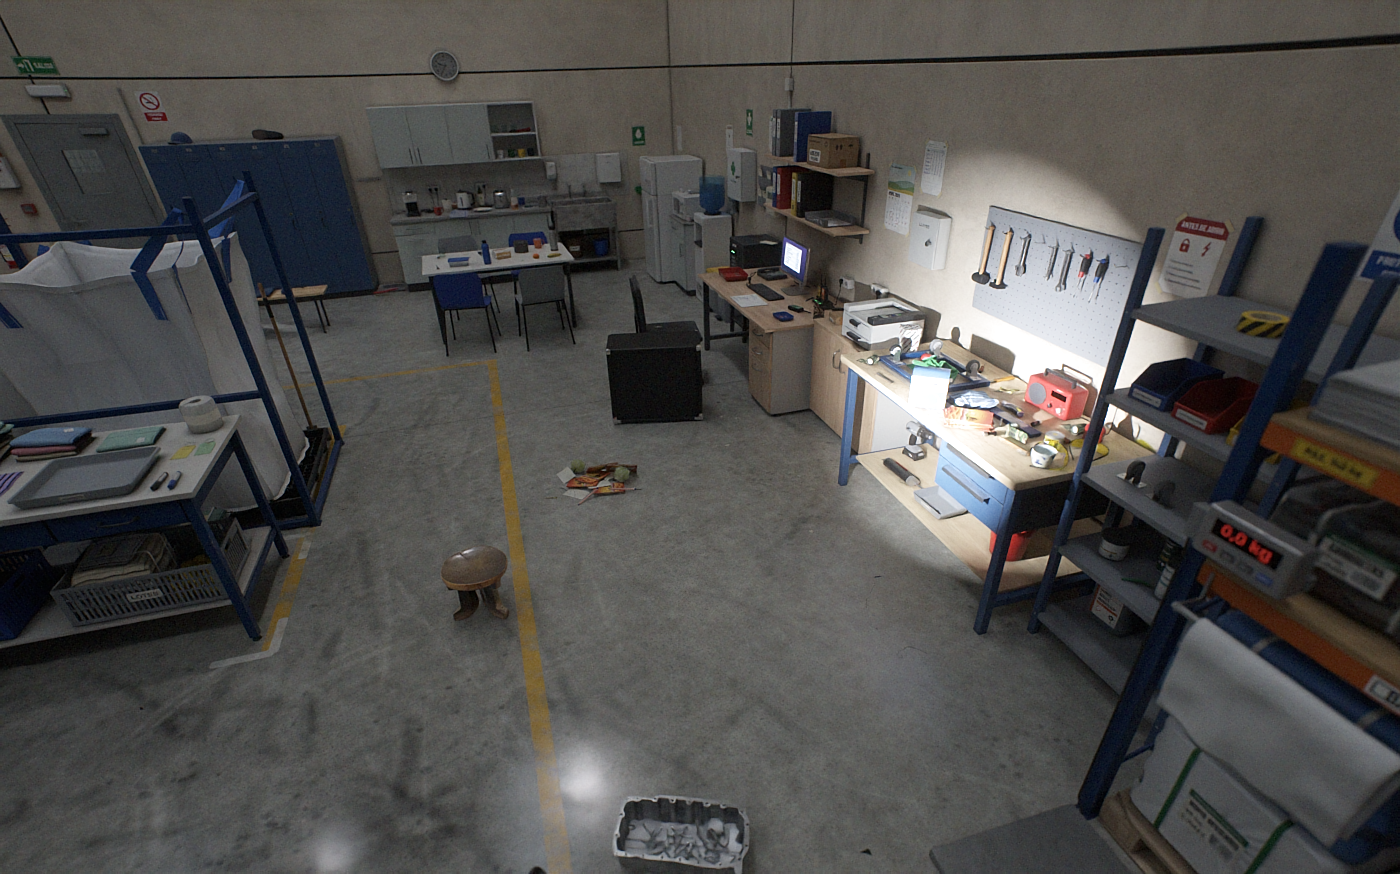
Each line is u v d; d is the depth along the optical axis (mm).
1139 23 2684
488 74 8075
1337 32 2114
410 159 7994
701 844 2387
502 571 3281
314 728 2870
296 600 3575
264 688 3066
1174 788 2137
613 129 8739
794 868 2318
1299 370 1558
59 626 3117
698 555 3819
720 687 3005
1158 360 2848
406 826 2486
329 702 2987
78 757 2791
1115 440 3027
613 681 3051
